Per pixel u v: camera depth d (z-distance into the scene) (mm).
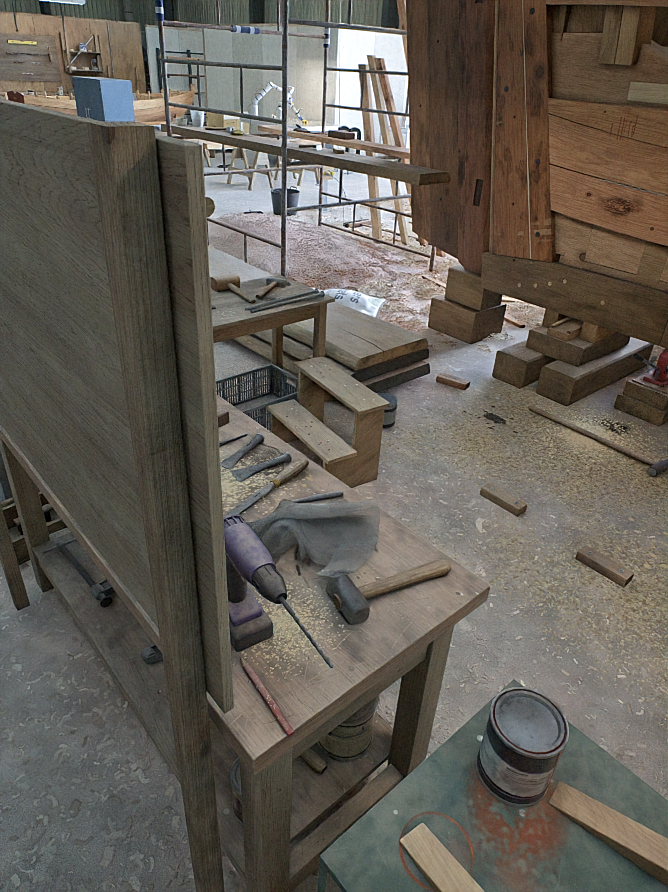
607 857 867
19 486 2102
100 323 812
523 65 3731
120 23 14181
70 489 1234
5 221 998
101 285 767
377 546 1377
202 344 621
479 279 4539
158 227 589
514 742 868
